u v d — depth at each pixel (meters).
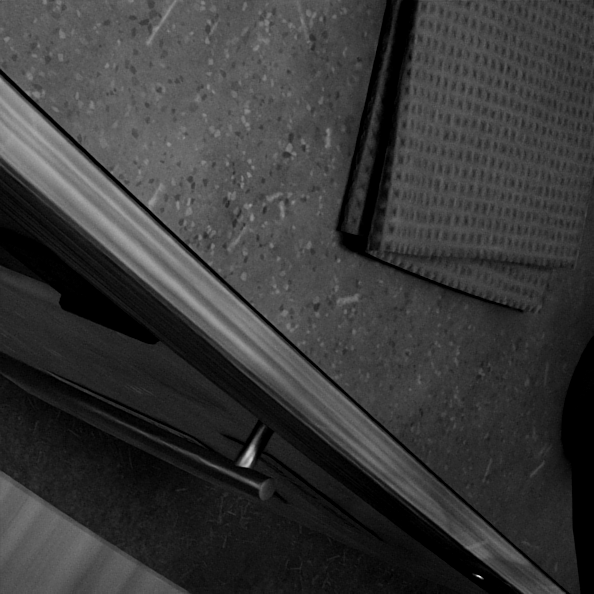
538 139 0.440
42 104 0.295
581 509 0.139
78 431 1.509
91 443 1.526
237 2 0.337
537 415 0.495
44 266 0.501
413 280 0.412
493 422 0.468
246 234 0.350
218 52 0.334
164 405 0.759
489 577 0.512
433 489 0.443
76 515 1.522
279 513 1.055
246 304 0.356
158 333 0.378
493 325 0.456
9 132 0.289
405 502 0.432
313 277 0.374
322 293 0.378
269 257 0.358
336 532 0.945
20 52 0.289
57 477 1.493
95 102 0.306
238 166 0.345
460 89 0.398
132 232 0.320
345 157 0.378
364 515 0.739
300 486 0.762
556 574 0.543
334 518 0.838
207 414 0.687
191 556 1.686
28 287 0.639
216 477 0.530
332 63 0.368
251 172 0.349
